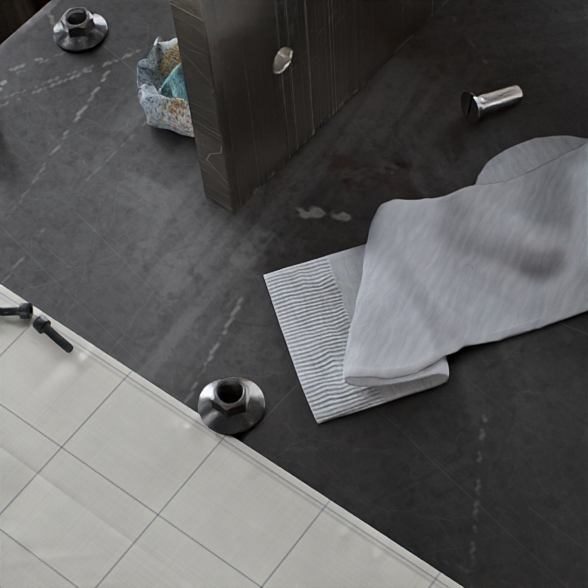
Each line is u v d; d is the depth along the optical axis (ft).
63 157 2.306
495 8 2.450
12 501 1.939
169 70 2.392
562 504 1.894
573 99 2.317
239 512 1.910
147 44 2.447
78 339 2.090
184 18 1.878
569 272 2.077
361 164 2.261
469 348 2.047
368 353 1.997
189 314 2.110
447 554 1.861
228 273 2.150
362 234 2.179
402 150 2.274
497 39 2.407
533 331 2.057
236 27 1.925
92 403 2.024
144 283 2.148
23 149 2.321
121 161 2.294
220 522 1.903
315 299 2.099
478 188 2.190
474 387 2.008
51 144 2.324
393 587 1.835
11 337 2.099
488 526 1.881
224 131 2.050
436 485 1.921
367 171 2.252
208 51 1.900
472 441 1.957
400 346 2.006
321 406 1.994
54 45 2.459
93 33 2.449
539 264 2.105
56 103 2.378
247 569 1.861
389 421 1.983
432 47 2.404
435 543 1.871
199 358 2.063
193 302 2.122
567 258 2.084
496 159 2.242
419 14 2.395
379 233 2.124
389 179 2.239
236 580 1.853
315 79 2.203
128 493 1.936
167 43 2.381
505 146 2.266
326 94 2.262
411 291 2.050
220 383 1.985
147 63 2.383
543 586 1.828
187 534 1.895
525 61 2.373
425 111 2.320
